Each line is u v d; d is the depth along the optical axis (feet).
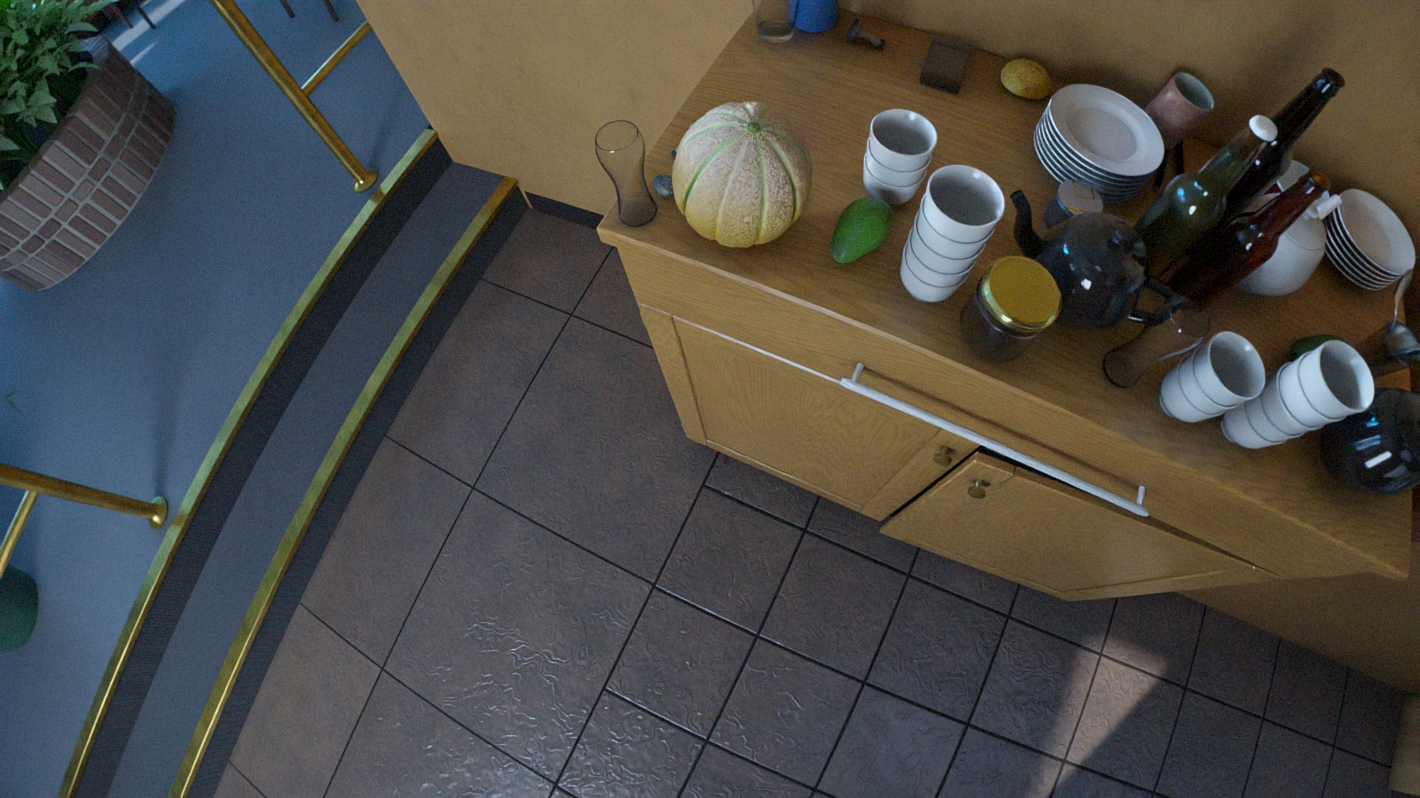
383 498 5.435
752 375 3.115
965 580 4.777
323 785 4.498
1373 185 1.903
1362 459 1.508
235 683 4.495
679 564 5.033
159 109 6.248
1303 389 1.388
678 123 2.455
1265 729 3.976
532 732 4.616
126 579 4.246
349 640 4.973
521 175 5.867
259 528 4.874
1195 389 1.622
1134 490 2.173
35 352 5.398
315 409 5.250
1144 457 1.861
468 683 4.789
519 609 4.991
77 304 5.565
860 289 2.107
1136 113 2.051
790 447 3.996
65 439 4.867
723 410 3.923
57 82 4.822
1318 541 1.681
